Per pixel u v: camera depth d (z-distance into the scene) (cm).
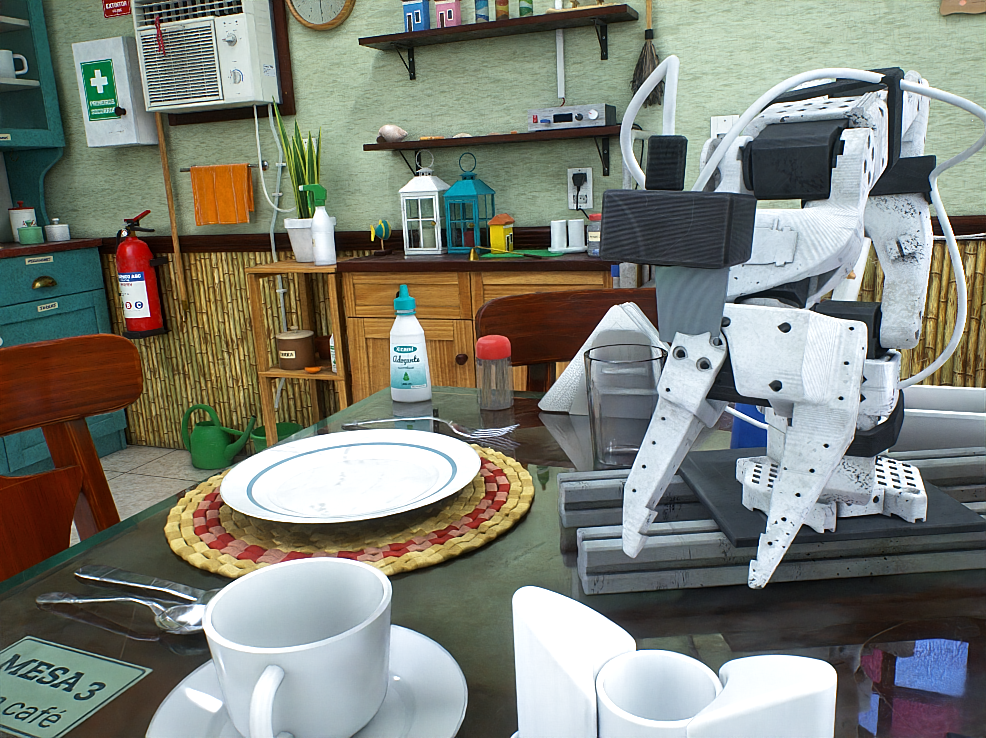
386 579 36.5
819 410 28.8
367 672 33.7
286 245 289.7
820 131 31.5
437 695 37.3
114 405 93.0
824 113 32.8
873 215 42.7
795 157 31.6
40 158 317.2
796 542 46.1
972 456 58.7
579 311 105.3
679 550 47.2
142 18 276.3
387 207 273.1
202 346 317.0
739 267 31.3
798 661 26.9
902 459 58.5
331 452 70.4
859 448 42.5
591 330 105.4
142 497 284.2
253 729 29.6
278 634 38.6
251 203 287.9
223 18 260.8
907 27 206.1
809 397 28.6
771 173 32.3
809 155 31.2
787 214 30.8
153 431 337.6
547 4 238.0
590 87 239.0
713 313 29.9
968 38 201.9
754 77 222.0
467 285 230.9
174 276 314.0
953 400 71.5
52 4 305.6
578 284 219.3
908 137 42.4
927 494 50.4
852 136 30.6
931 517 47.2
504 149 253.2
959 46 203.0
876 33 209.0
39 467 303.1
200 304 312.4
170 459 322.8
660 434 31.6
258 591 37.9
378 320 244.7
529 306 104.7
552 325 105.3
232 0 259.0
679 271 29.9
